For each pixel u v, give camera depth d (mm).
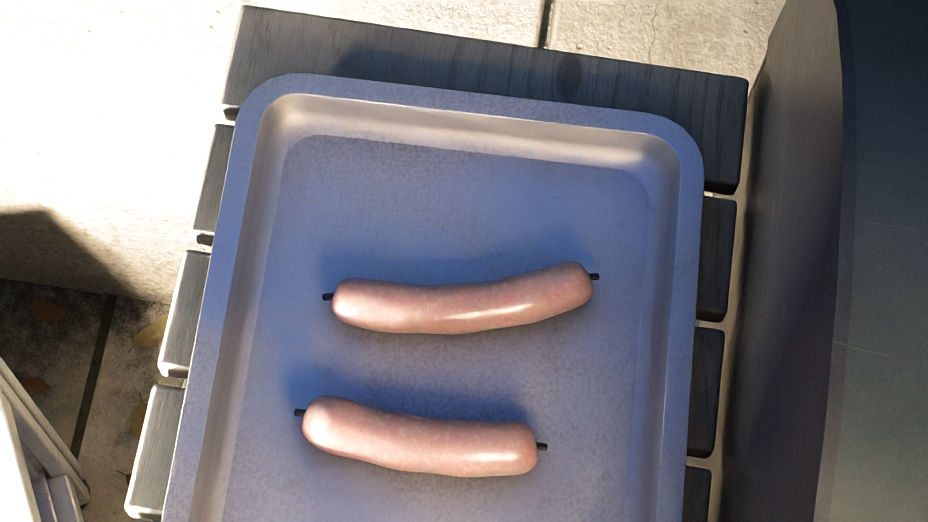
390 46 833
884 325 549
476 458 725
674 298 762
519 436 729
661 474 730
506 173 803
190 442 730
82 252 1595
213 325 751
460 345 769
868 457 537
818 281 586
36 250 1610
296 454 748
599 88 827
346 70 827
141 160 1365
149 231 1515
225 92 820
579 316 777
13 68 1184
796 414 590
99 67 1186
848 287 552
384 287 755
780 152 717
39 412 1424
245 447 748
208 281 759
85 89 1186
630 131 794
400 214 794
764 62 820
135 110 1206
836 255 561
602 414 759
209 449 738
